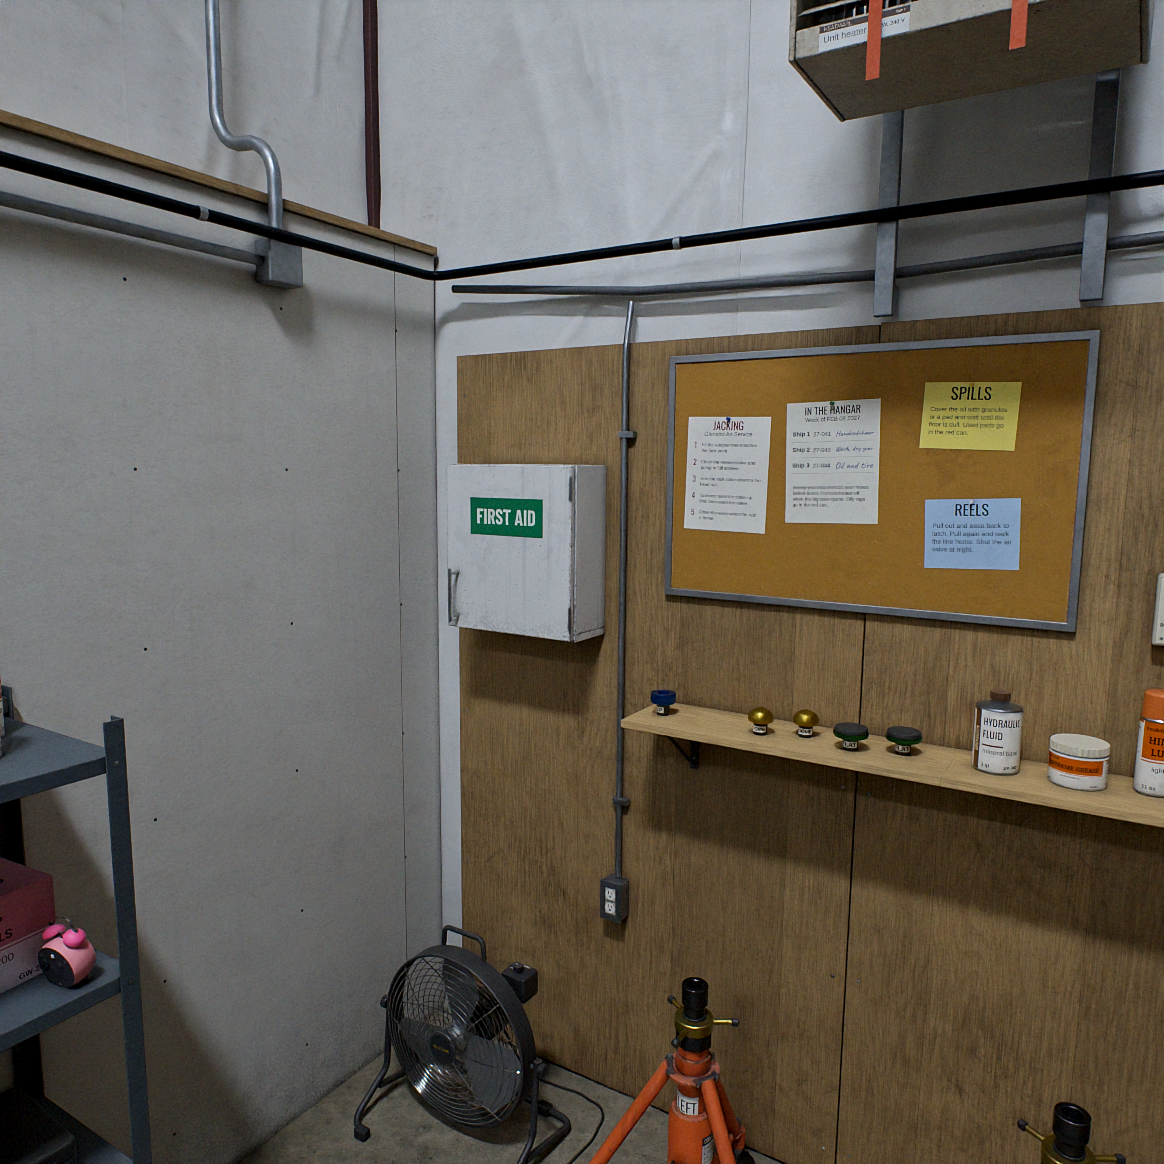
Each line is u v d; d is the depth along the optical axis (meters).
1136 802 1.663
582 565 2.316
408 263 2.584
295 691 2.356
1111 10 1.363
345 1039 2.615
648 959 2.480
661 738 2.381
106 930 1.960
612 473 2.374
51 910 1.567
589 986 2.601
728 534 2.203
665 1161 2.338
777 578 2.147
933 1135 2.102
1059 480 1.805
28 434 1.743
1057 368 1.786
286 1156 2.340
